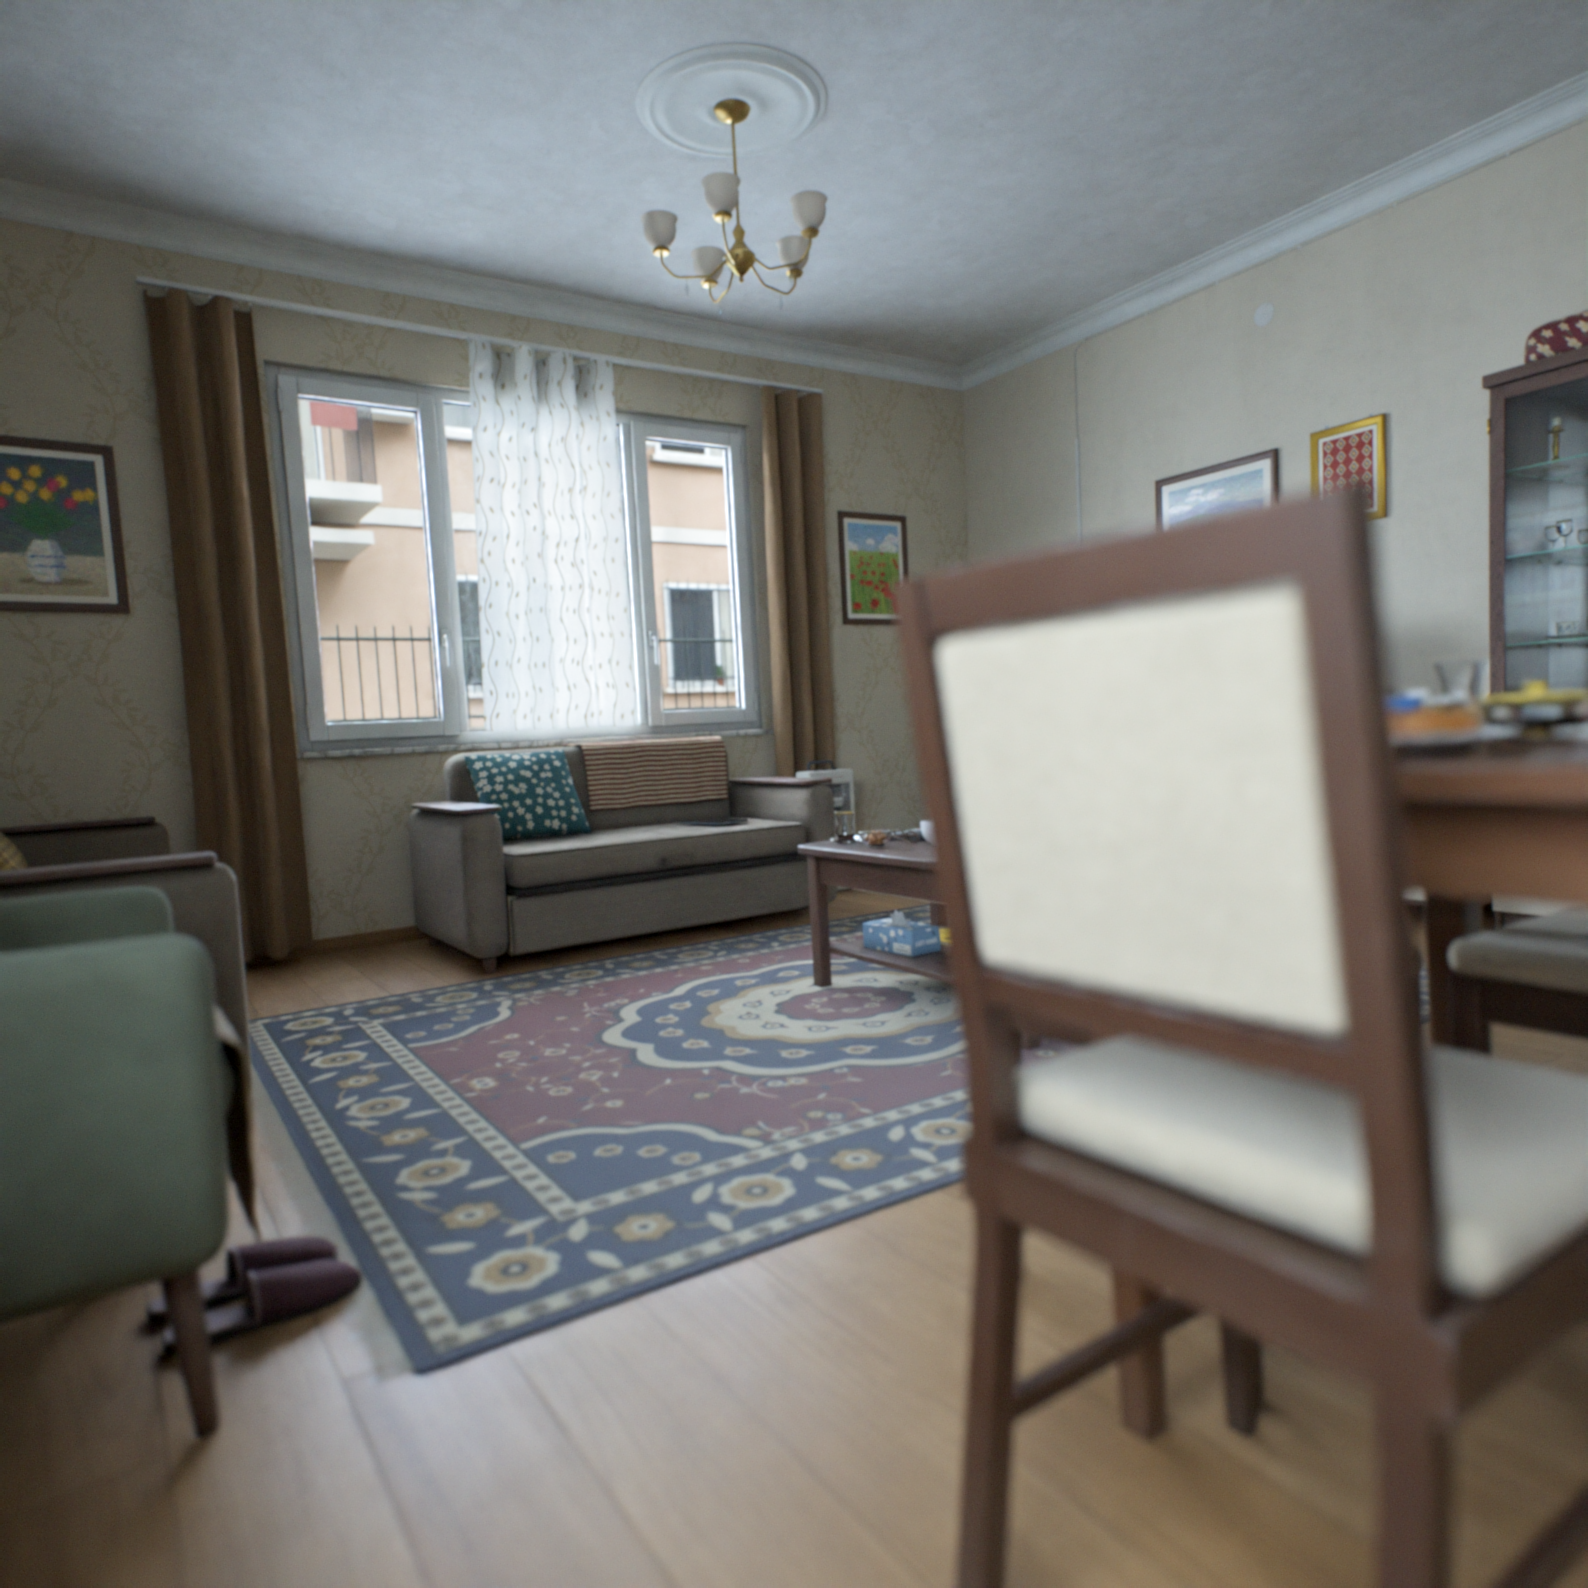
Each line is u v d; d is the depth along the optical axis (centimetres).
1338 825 66.5
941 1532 111.7
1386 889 65.5
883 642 599.7
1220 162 402.6
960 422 626.5
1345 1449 121.7
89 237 399.5
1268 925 72.1
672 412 526.3
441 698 470.1
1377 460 434.5
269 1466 128.3
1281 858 70.3
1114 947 83.0
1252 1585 104.0
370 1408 137.7
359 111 343.4
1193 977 77.8
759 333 540.9
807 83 335.6
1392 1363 70.3
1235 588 68.9
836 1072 256.6
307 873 441.8
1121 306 527.2
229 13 298.3
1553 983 141.8
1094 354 547.0
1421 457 422.2
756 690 559.2
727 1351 145.0
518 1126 232.2
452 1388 140.7
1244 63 343.4
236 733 423.5
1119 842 80.5
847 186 402.5
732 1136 219.6
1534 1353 74.2
